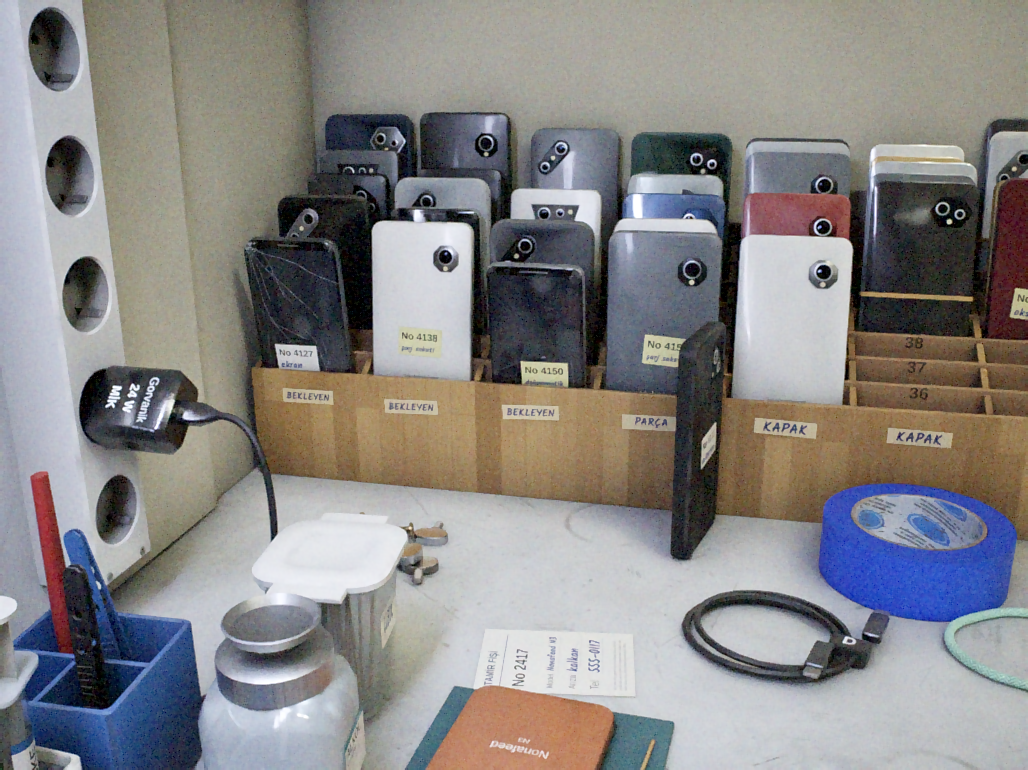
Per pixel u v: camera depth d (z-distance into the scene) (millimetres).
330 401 773
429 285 746
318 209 782
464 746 465
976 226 710
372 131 857
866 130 781
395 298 754
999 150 751
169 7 661
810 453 696
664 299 697
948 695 515
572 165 827
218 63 726
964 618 576
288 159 845
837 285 694
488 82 841
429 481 774
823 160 745
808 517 710
